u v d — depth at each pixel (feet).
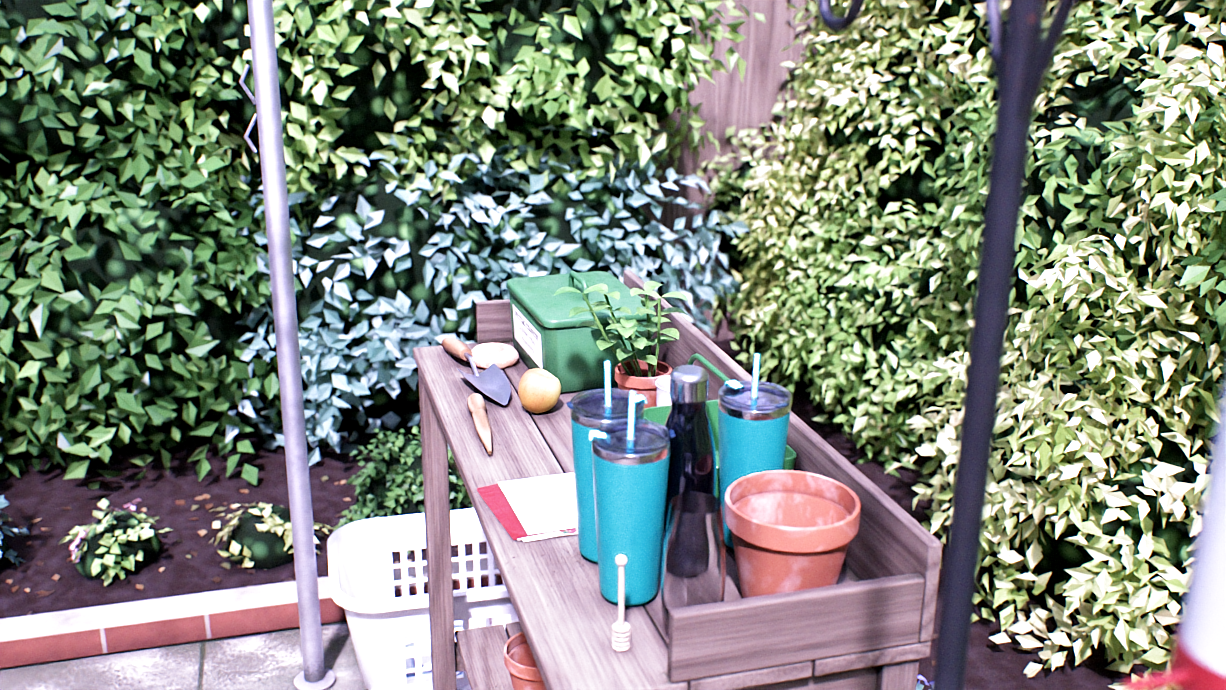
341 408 11.761
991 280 2.525
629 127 11.863
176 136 10.639
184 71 11.019
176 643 9.120
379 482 10.287
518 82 11.803
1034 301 7.939
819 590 4.117
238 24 10.932
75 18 10.370
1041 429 7.970
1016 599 8.730
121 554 9.725
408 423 12.838
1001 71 2.419
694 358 5.514
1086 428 8.031
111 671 8.793
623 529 4.352
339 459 11.951
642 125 11.879
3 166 11.196
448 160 12.020
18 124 10.653
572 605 4.508
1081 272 7.668
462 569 9.385
